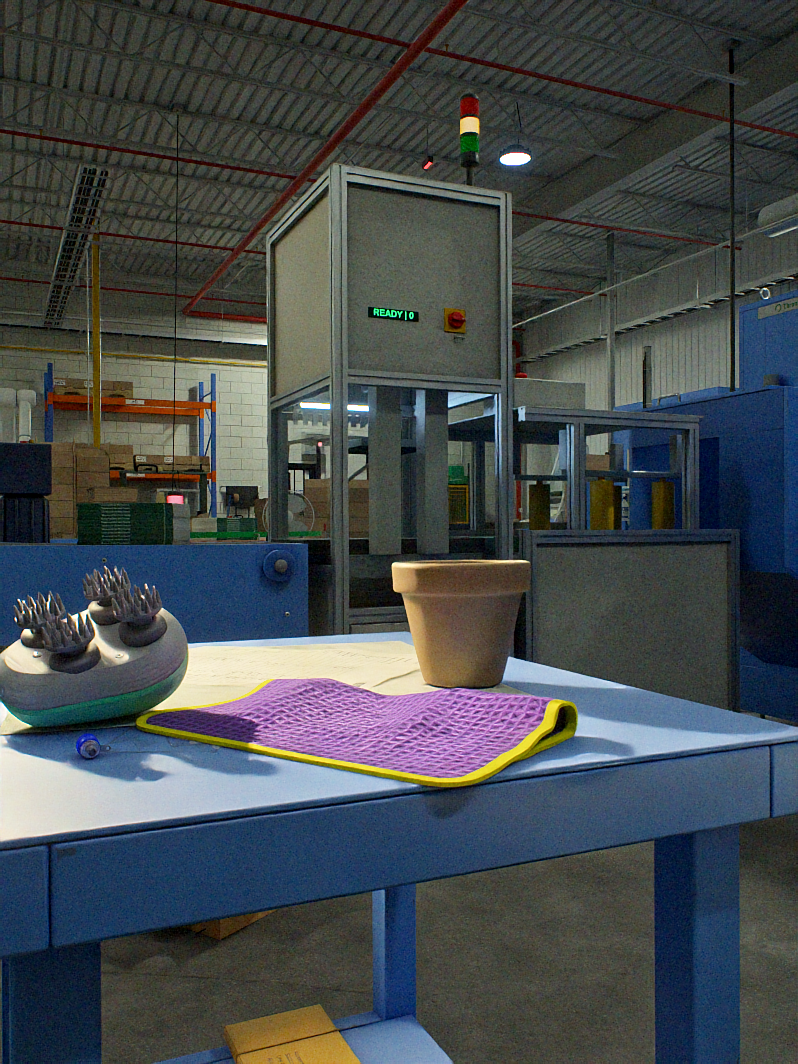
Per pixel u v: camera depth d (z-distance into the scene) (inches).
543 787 19.09
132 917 15.67
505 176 465.71
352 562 106.34
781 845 104.11
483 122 403.53
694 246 578.07
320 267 106.41
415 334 105.16
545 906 87.69
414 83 367.82
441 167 453.65
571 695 27.40
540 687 28.80
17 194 487.11
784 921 84.08
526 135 376.71
